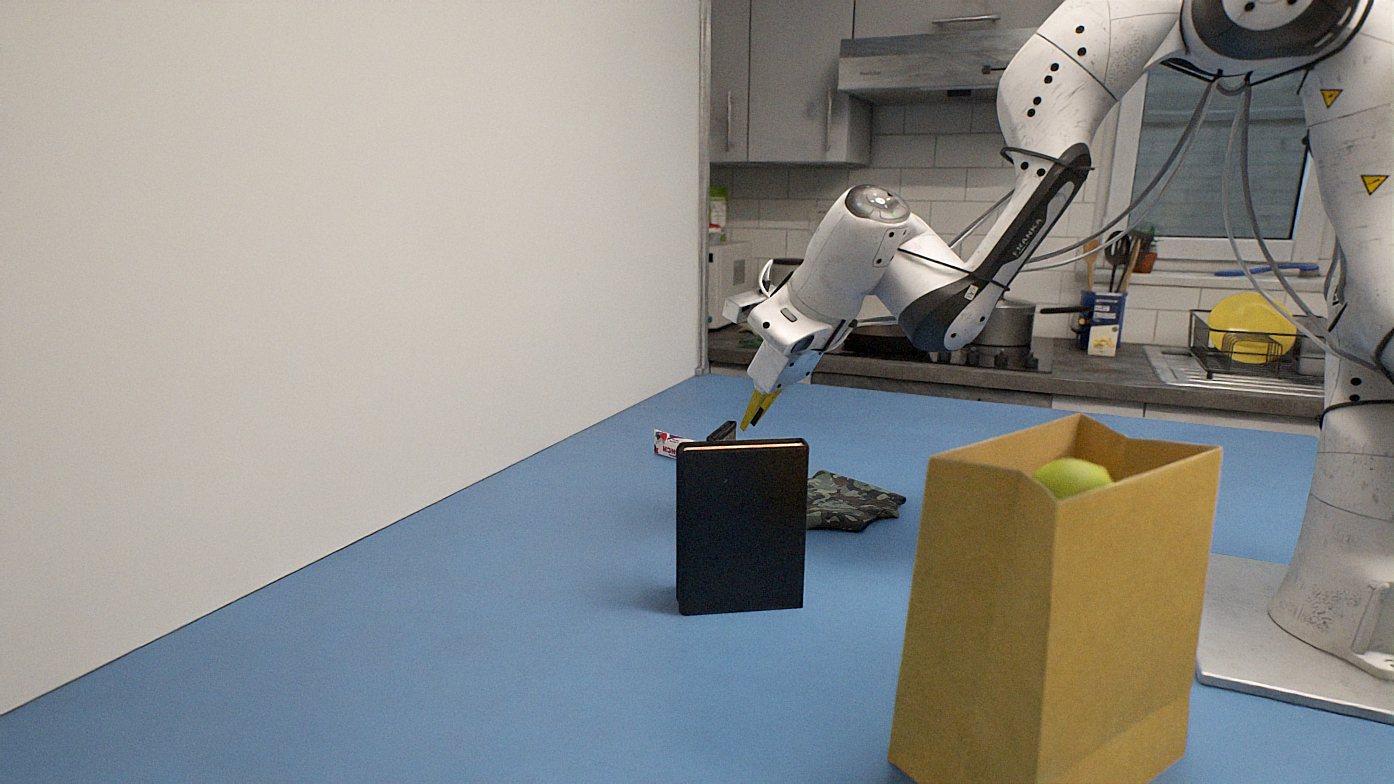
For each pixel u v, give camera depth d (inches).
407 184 42.74
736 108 94.90
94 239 29.41
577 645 32.70
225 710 28.61
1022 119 32.64
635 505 47.08
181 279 32.37
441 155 44.82
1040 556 21.24
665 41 67.41
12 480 27.89
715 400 70.58
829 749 26.85
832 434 61.18
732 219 110.98
